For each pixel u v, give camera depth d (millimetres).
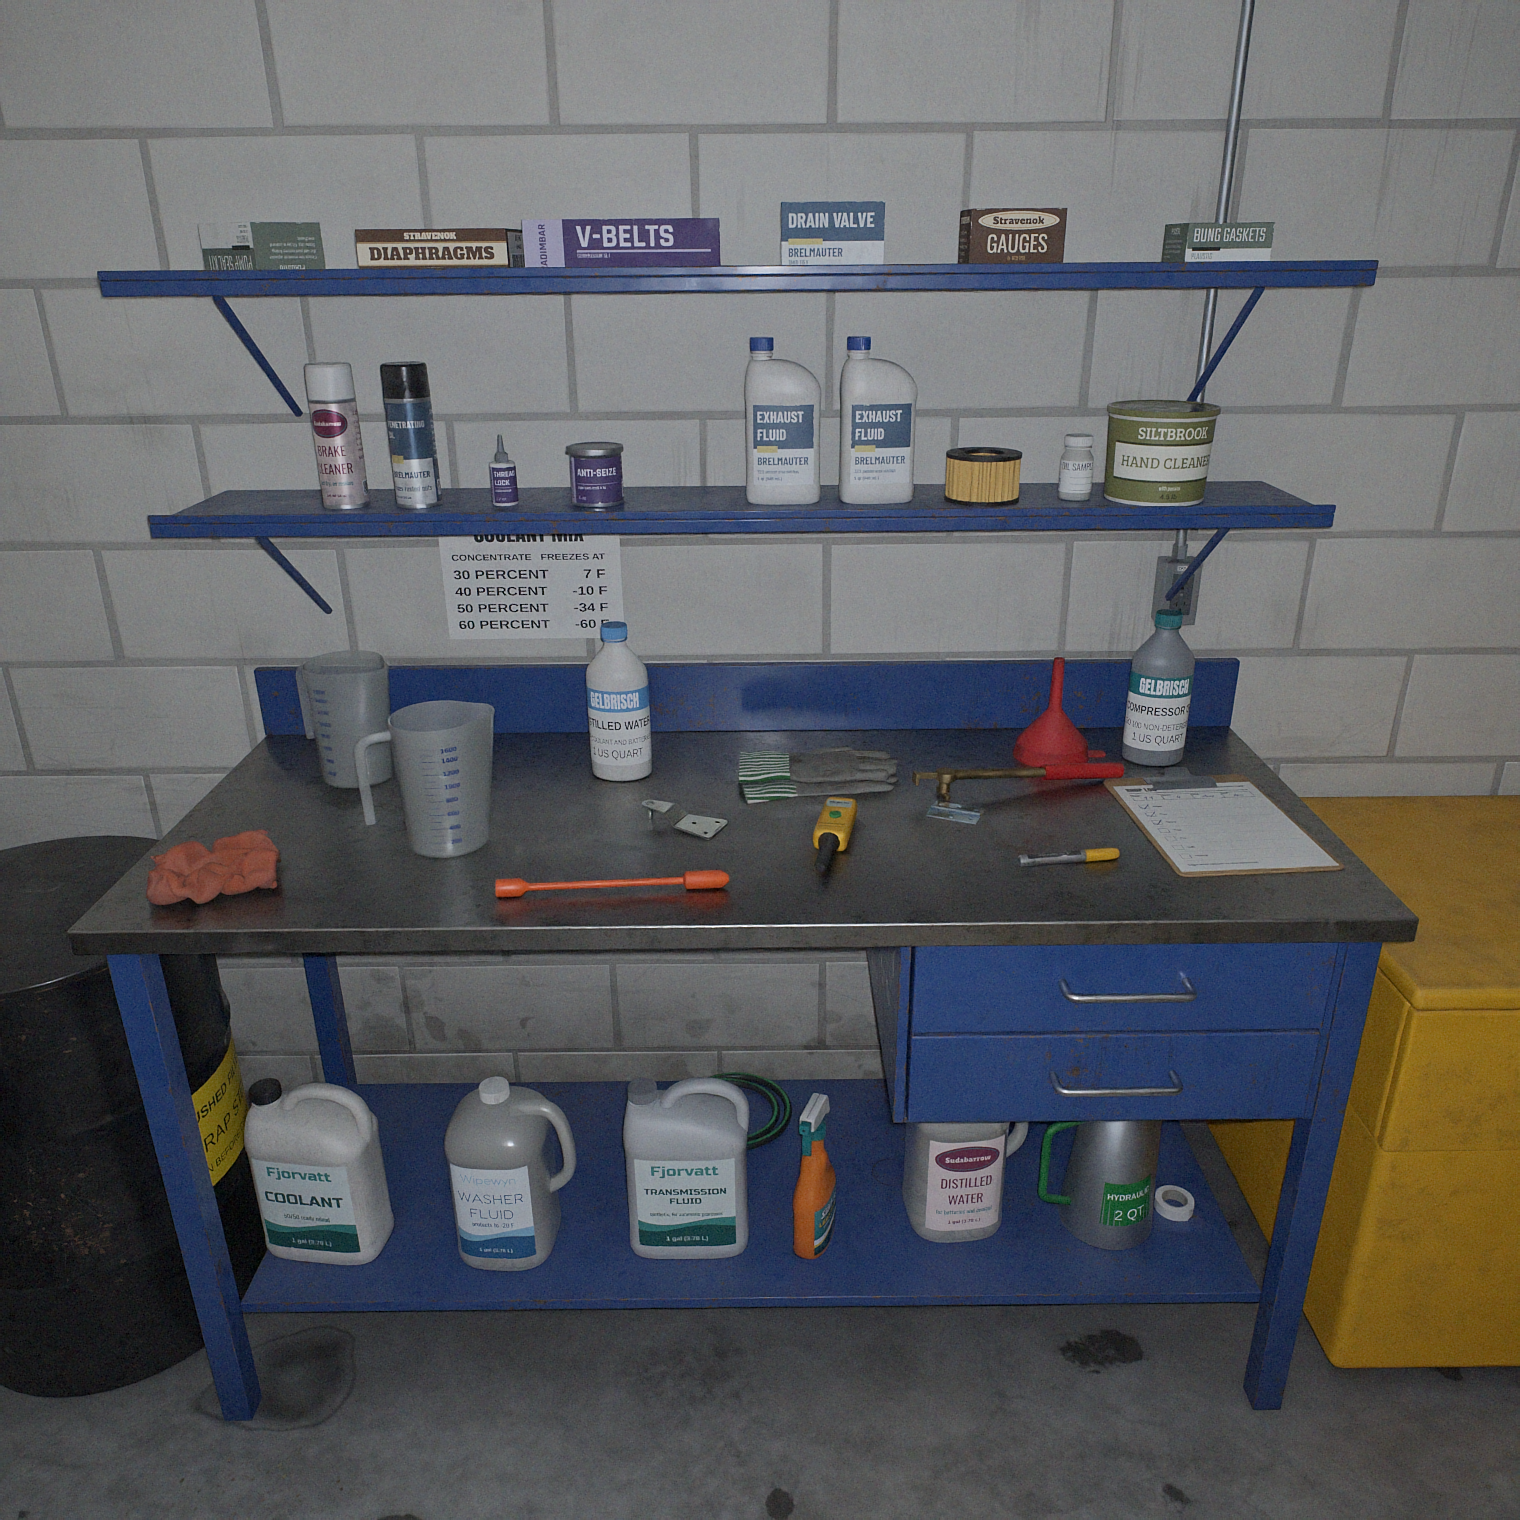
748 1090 2307
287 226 1642
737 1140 1842
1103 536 2025
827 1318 2059
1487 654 2109
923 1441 1845
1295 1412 1886
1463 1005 1615
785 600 2064
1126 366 1919
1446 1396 1910
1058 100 1773
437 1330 2042
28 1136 1733
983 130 1790
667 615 2073
